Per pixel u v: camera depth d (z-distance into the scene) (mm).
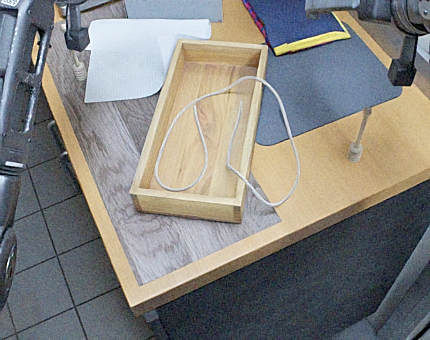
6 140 480
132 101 820
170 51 810
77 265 1632
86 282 1603
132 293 656
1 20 474
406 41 536
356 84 844
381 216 830
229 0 955
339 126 801
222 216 692
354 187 744
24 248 1659
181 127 778
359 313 1364
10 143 487
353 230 818
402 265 1170
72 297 1577
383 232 903
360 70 861
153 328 747
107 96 824
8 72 467
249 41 897
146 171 703
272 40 868
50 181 1795
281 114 807
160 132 749
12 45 465
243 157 699
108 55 873
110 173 748
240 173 686
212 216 696
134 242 692
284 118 785
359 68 863
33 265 1629
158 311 698
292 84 841
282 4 917
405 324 1292
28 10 468
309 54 878
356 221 792
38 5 481
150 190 672
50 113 1955
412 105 827
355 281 1076
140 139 781
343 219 758
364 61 872
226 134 771
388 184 747
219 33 907
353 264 969
